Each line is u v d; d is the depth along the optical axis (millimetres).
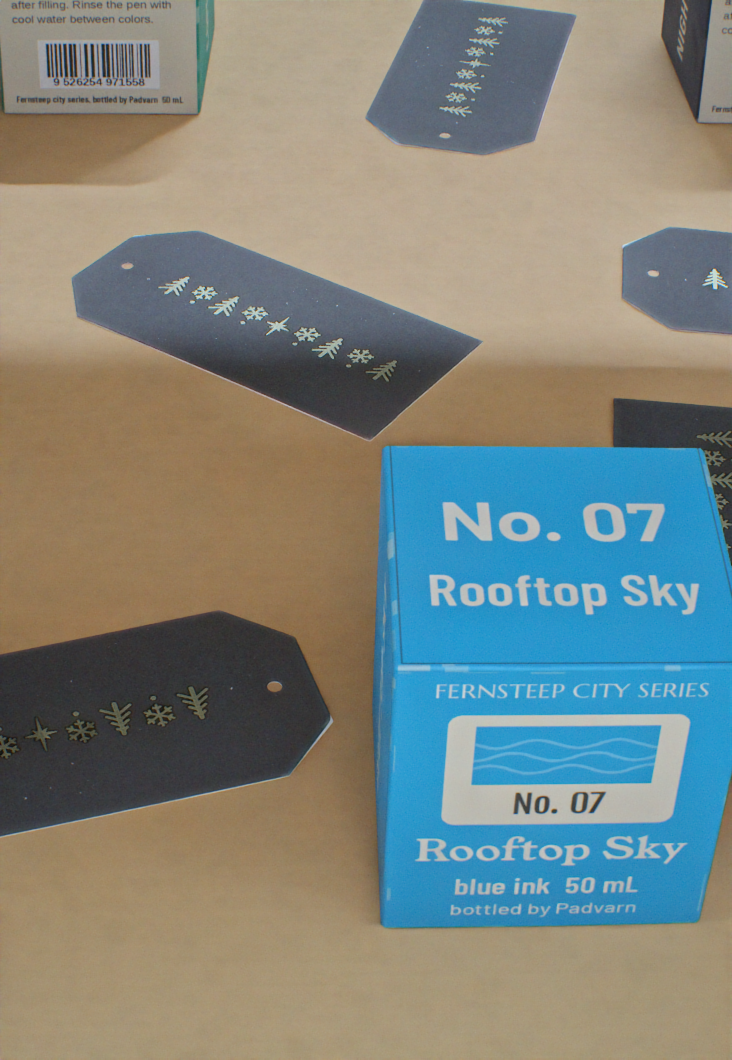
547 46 641
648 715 341
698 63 598
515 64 630
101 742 409
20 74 593
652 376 508
